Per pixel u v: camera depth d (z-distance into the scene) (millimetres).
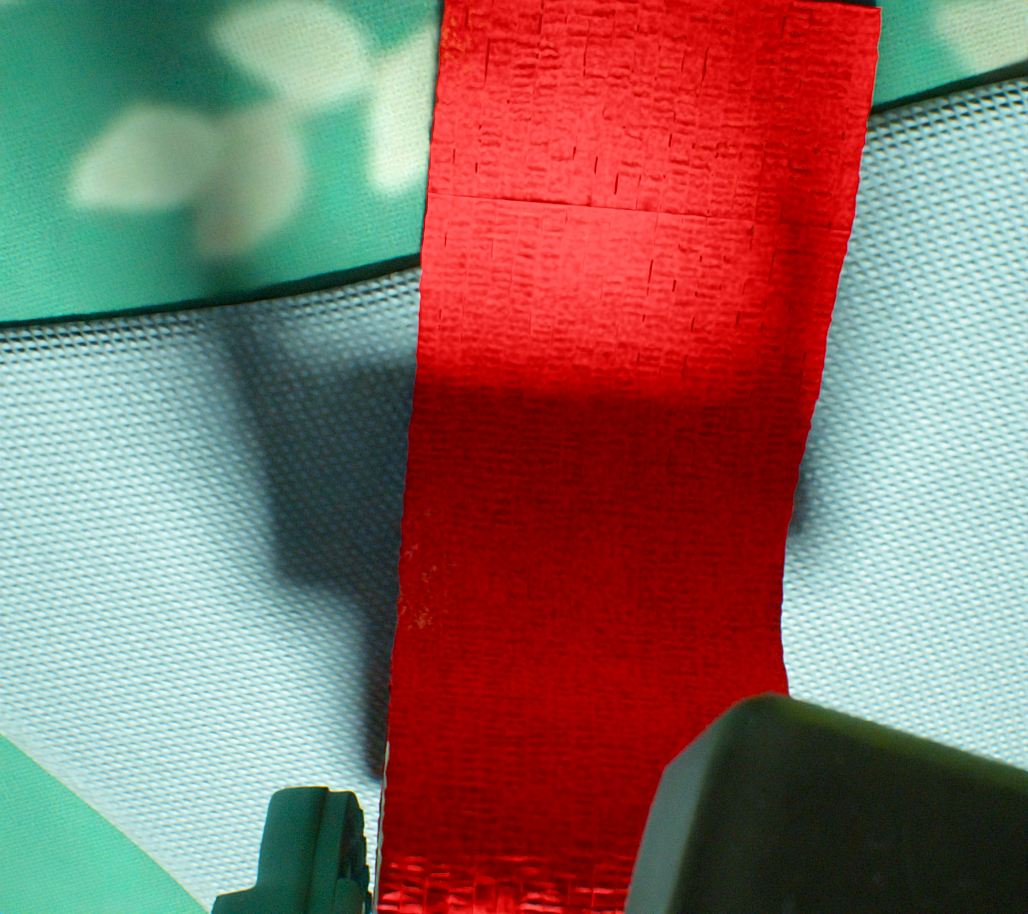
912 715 294
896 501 273
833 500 273
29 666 282
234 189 246
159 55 236
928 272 254
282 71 238
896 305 256
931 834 95
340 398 261
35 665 282
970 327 258
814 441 267
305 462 266
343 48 236
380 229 249
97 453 264
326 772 295
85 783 294
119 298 253
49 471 265
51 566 273
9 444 263
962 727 295
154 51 236
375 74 238
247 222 248
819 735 96
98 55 236
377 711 290
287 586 277
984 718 294
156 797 296
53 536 271
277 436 264
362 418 262
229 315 253
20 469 265
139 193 245
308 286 253
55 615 278
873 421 266
